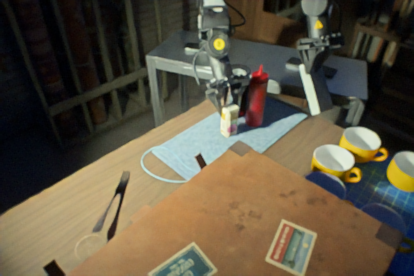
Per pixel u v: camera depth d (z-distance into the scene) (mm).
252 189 574
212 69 831
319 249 480
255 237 497
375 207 665
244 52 1353
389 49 2081
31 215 711
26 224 692
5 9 1365
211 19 801
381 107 1882
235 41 1444
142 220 520
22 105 2063
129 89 2488
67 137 2018
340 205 546
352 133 880
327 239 494
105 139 2078
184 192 567
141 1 2359
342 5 2018
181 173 813
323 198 559
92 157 1943
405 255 634
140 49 2563
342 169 815
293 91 1159
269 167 618
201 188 575
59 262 623
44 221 699
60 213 718
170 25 2677
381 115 1908
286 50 1371
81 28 1726
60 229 684
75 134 2040
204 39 818
